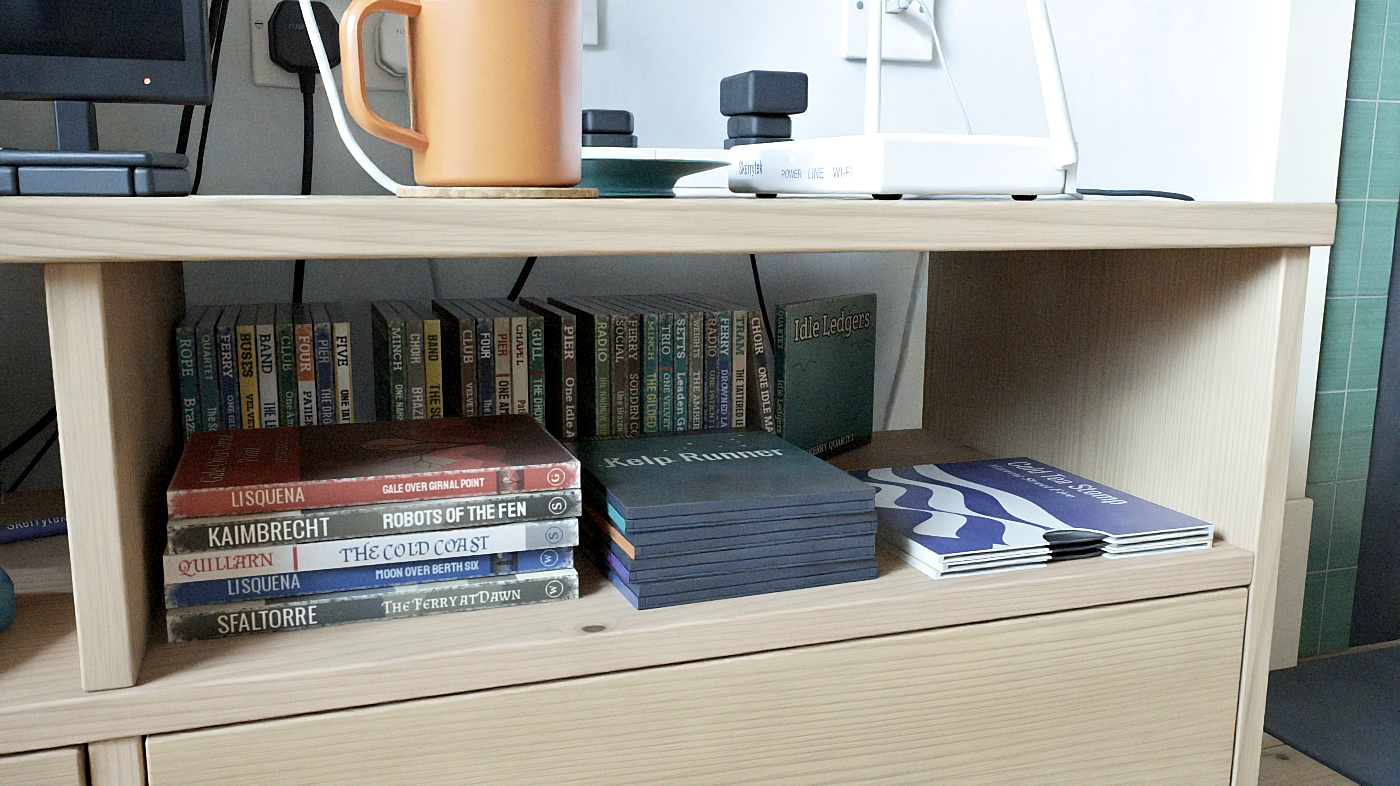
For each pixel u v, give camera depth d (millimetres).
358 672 498
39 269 802
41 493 774
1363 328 1210
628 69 916
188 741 479
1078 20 1046
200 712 479
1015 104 1039
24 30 619
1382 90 1164
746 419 821
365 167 679
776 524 583
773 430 797
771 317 994
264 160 838
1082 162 1073
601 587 596
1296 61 1107
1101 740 647
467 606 560
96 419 451
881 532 669
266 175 840
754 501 577
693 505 567
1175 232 593
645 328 748
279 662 499
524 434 638
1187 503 711
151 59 640
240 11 817
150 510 549
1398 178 1191
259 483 528
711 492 586
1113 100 1073
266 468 557
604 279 938
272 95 833
